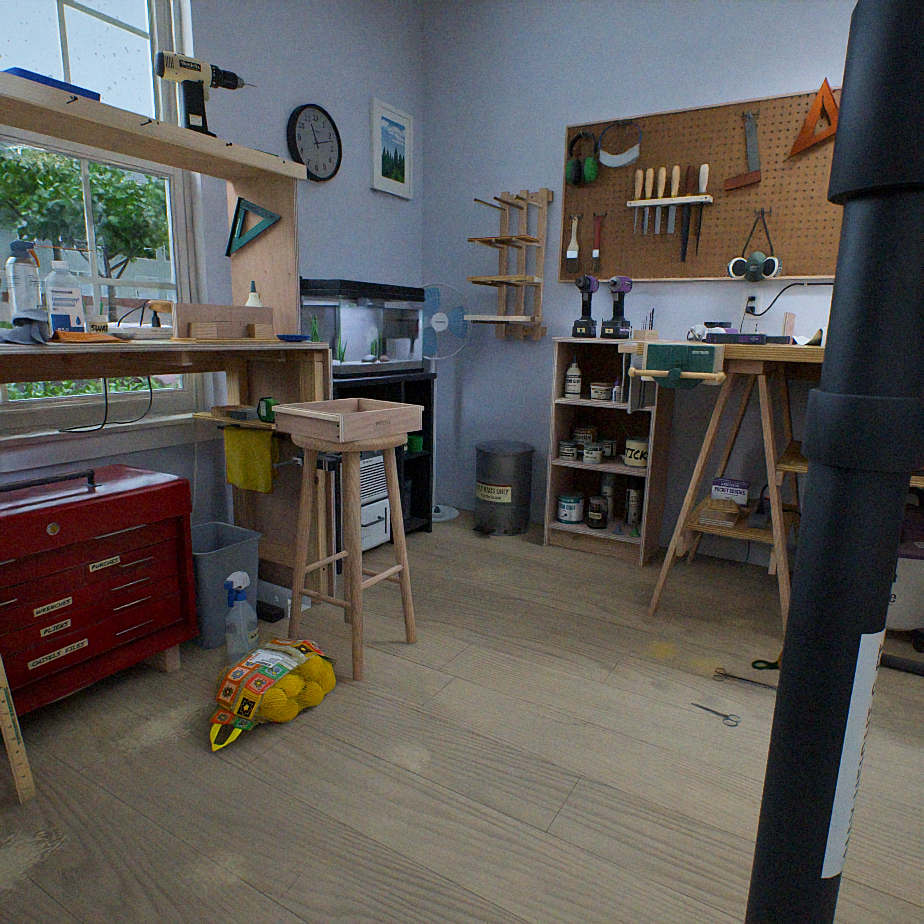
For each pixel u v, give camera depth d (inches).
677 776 51.81
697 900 40.57
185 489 63.23
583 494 105.55
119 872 41.56
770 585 91.70
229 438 79.83
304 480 65.44
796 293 91.30
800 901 9.70
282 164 70.05
